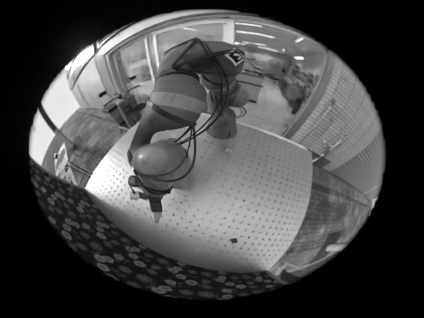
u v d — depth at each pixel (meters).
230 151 0.771
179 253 0.372
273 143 0.816
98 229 0.248
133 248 0.283
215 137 0.833
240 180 0.654
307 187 0.589
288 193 0.583
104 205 0.505
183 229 0.482
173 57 0.158
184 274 0.181
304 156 0.745
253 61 4.532
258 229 0.465
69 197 0.251
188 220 0.517
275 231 0.438
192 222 0.510
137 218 0.495
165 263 0.255
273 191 0.602
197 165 0.712
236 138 0.837
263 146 0.797
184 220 0.516
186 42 0.122
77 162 1.500
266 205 0.553
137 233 0.429
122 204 0.537
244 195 0.600
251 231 0.462
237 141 0.821
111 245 0.191
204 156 0.749
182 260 0.337
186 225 0.498
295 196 0.564
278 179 0.646
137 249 0.293
